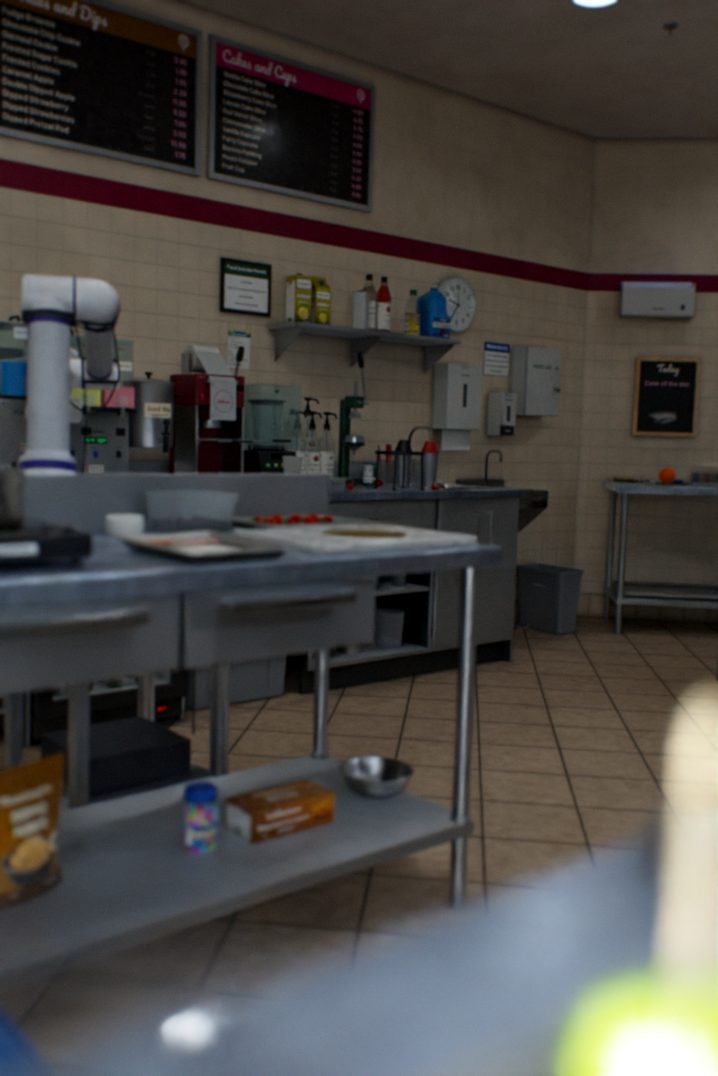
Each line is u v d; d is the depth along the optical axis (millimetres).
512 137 5850
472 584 2381
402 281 5425
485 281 5820
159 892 2028
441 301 5347
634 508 6495
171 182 4517
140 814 2434
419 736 3867
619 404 6444
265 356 4918
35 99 4090
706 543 6469
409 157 5375
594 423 6472
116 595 1761
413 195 5417
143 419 4255
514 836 2922
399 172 5341
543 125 6004
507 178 5855
